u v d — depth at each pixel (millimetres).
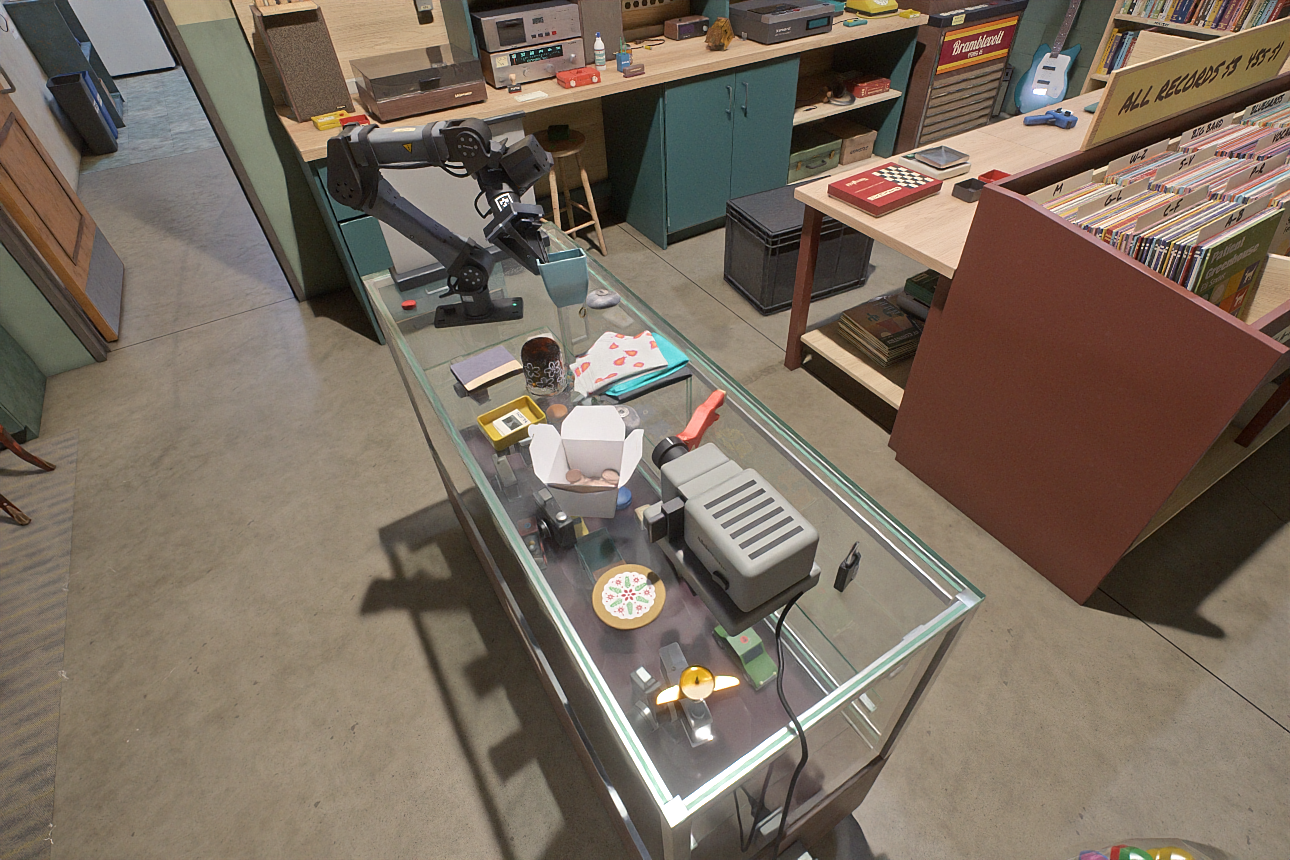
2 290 2616
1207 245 1334
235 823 1537
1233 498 2150
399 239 1416
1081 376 1605
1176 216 1485
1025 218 1571
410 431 2527
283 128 2811
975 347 1842
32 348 2782
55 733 1707
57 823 1550
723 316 3040
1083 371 1596
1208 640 1790
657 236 3535
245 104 2692
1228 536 2040
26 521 2235
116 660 1856
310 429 2555
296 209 3020
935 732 1635
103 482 2380
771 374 2711
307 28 2378
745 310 3071
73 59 5016
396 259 1438
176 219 4034
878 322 2481
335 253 3227
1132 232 1437
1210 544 2020
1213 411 1383
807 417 2509
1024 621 1850
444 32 2897
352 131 1119
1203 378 1375
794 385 2653
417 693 1755
